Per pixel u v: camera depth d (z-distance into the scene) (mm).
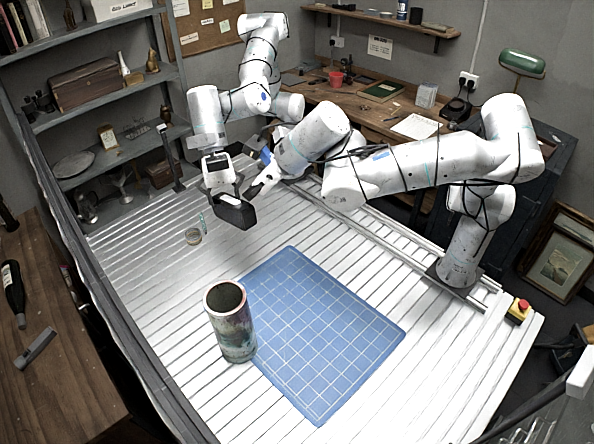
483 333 1114
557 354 1630
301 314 1209
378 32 2290
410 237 1448
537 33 1526
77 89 1495
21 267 1225
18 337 994
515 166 610
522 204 1572
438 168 668
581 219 1795
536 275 2094
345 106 2168
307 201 1661
